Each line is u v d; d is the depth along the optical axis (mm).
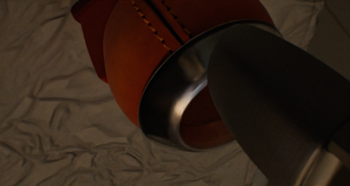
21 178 605
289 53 173
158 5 439
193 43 432
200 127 480
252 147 176
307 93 167
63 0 508
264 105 169
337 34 834
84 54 547
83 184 639
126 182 660
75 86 563
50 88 555
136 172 656
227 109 178
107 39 468
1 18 498
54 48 532
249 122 173
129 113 463
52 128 582
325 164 164
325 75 170
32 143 584
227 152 688
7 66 526
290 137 166
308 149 164
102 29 500
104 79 489
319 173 166
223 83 177
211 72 182
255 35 176
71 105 574
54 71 546
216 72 179
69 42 534
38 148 590
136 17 449
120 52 452
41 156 598
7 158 584
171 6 442
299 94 167
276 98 168
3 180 598
